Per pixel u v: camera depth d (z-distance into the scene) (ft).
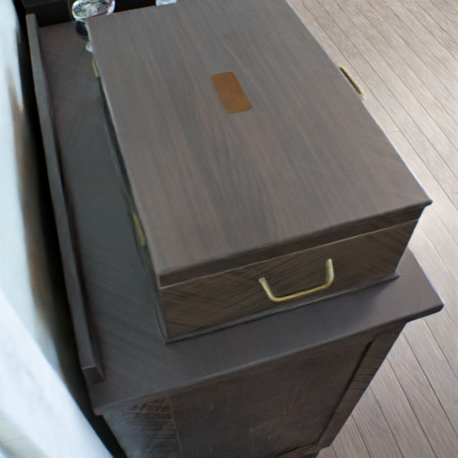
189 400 2.430
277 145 2.073
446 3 8.933
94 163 2.725
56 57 3.263
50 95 3.045
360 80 7.581
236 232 1.827
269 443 3.535
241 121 2.152
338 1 8.859
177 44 2.464
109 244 2.429
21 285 1.654
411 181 1.970
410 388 4.911
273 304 2.183
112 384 2.040
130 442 2.598
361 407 4.808
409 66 7.806
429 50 8.066
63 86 3.093
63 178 2.585
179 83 2.293
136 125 2.136
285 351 2.128
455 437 4.627
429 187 6.389
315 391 2.916
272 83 2.297
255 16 2.610
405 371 5.013
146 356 2.111
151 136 2.099
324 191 1.937
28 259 1.896
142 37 2.499
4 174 1.823
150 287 2.269
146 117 2.164
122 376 2.060
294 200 1.911
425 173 6.524
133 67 2.360
